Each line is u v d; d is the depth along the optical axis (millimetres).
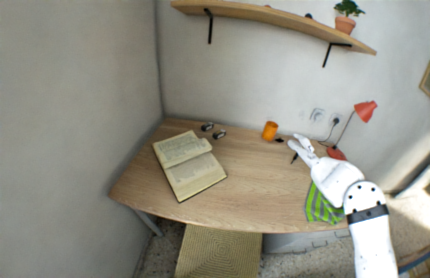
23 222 125
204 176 514
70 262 224
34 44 129
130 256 583
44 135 203
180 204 438
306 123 803
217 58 657
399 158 814
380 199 144
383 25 337
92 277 291
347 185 219
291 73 641
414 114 532
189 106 851
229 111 836
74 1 172
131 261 586
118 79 438
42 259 140
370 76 528
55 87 213
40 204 181
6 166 109
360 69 527
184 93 801
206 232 607
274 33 540
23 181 146
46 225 185
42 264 133
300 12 453
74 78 262
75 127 295
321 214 404
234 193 494
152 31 559
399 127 641
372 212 145
